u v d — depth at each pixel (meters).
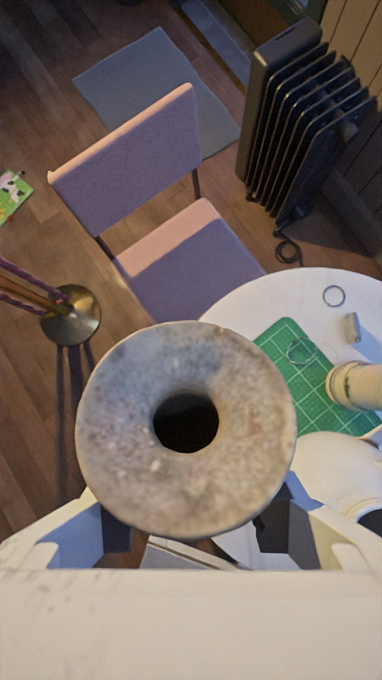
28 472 1.380
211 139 1.539
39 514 1.354
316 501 0.081
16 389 1.431
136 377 0.099
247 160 1.278
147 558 0.605
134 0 1.645
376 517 0.502
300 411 0.633
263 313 0.665
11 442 1.400
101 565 1.316
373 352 0.644
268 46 0.895
